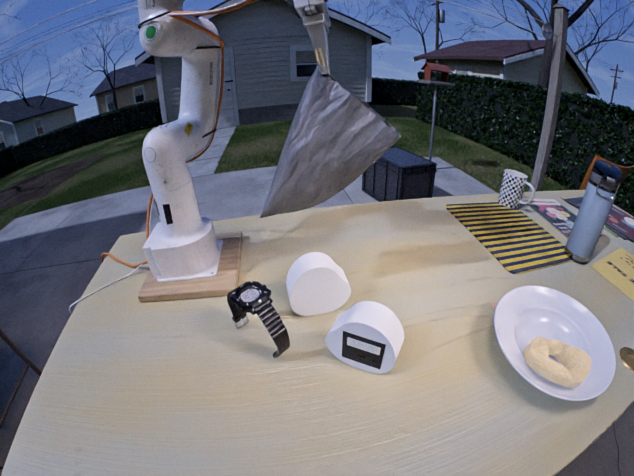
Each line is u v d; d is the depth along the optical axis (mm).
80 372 325
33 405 251
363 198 2668
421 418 298
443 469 236
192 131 459
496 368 344
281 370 372
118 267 572
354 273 552
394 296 493
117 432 259
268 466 253
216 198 2786
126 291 502
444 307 462
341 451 270
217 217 2424
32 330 1192
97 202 3002
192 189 484
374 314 331
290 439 284
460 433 272
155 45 304
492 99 4310
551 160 3369
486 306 454
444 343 397
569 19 3416
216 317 456
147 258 485
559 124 3043
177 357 380
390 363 336
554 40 1438
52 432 228
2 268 1747
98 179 3877
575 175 2970
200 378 352
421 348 394
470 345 387
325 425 300
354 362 368
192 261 501
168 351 387
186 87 457
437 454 254
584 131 2622
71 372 321
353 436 286
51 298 1467
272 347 406
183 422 291
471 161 3832
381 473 243
